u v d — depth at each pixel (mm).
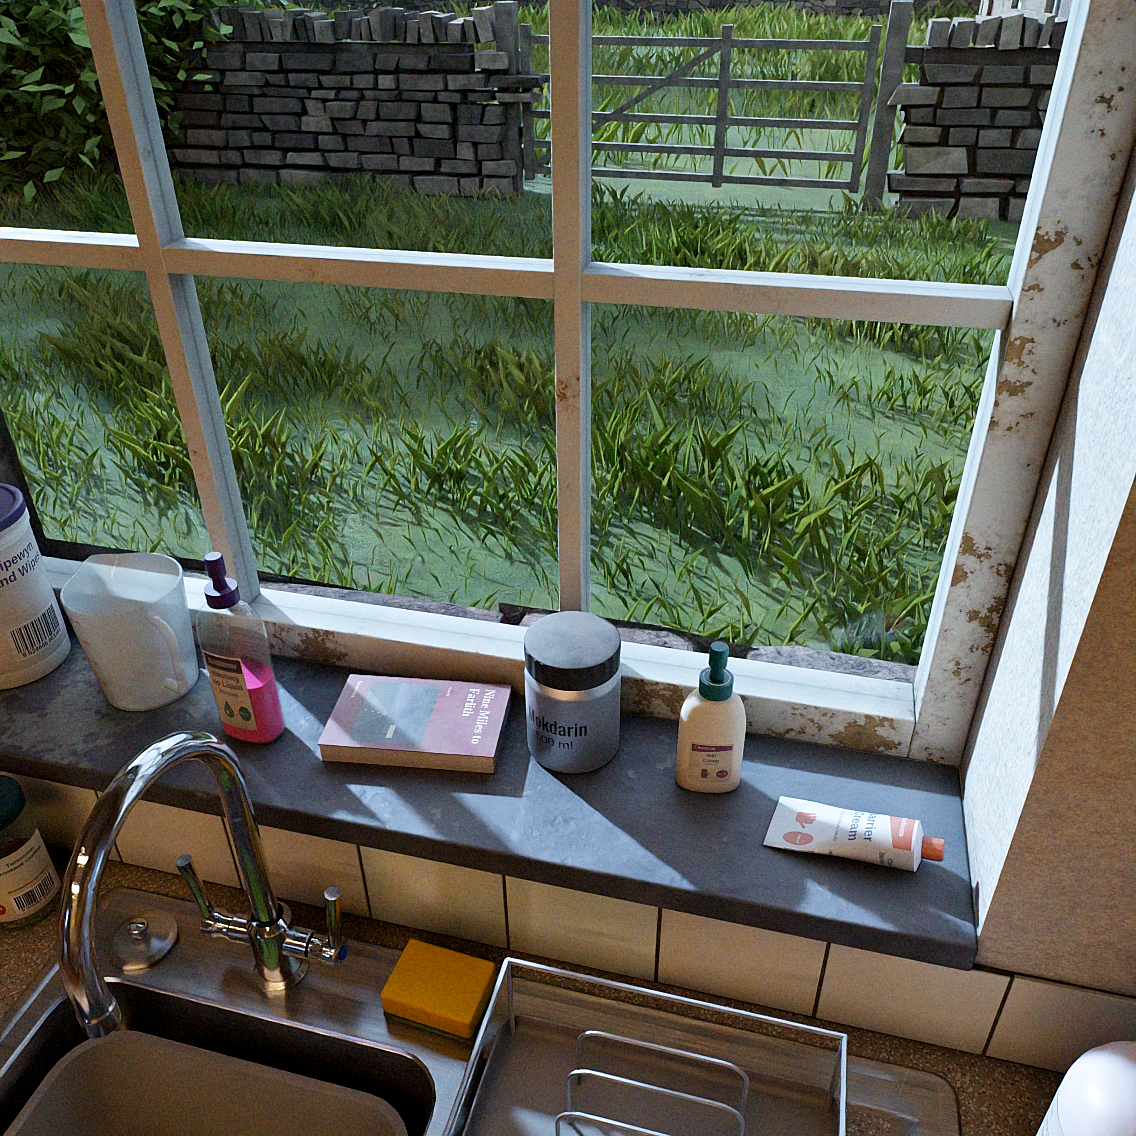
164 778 965
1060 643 680
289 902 1021
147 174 872
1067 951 786
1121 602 618
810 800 929
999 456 792
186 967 955
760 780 952
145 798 977
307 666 1112
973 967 816
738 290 787
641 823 907
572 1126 821
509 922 942
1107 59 637
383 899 975
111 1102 948
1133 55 632
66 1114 909
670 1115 828
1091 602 624
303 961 949
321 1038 902
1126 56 633
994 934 797
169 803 971
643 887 855
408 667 1088
